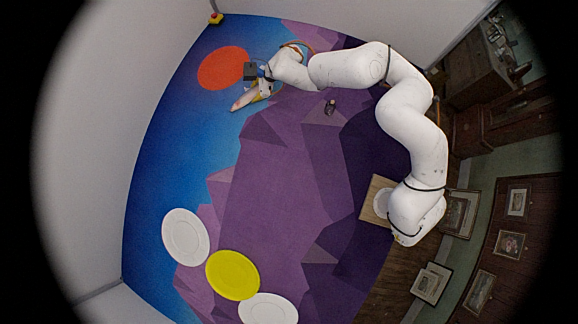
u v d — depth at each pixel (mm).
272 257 670
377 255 665
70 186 334
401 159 711
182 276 654
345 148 717
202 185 704
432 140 246
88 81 316
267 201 696
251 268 645
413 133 253
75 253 340
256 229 684
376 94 745
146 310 566
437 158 269
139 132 690
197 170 711
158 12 460
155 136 732
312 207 692
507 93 786
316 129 726
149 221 684
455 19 385
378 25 642
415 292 1250
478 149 1109
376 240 673
